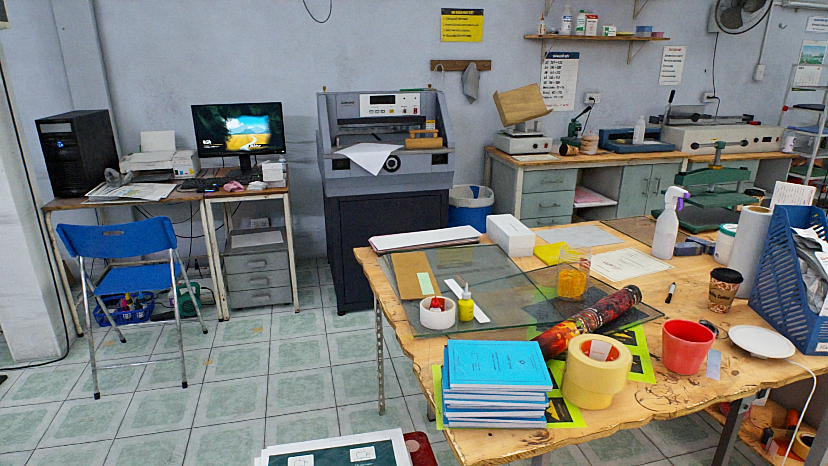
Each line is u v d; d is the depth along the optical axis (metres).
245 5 2.906
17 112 2.171
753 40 3.803
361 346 2.517
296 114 3.201
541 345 1.085
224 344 2.531
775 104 4.073
